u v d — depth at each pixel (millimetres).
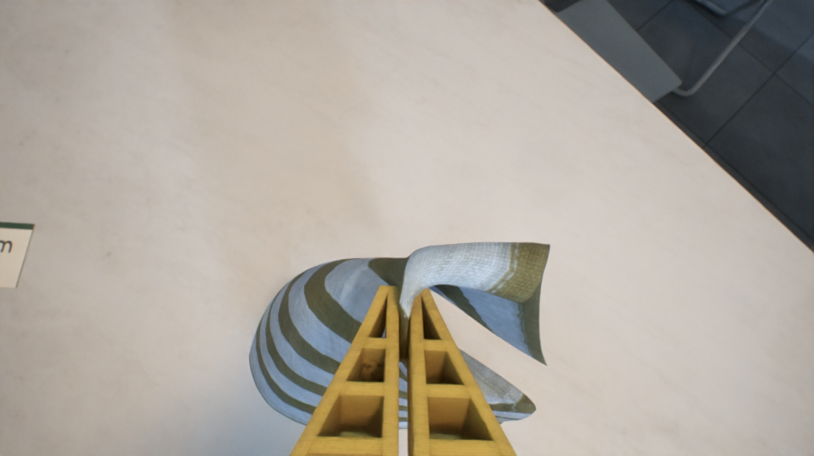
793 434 335
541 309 347
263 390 273
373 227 354
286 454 301
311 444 67
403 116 386
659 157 398
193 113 370
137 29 389
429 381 90
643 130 405
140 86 373
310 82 388
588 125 401
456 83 401
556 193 378
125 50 382
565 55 422
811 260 381
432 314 93
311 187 360
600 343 343
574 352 339
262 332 256
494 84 405
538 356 223
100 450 292
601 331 346
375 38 408
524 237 363
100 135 357
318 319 149
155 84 374
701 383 341
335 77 392
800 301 368
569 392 330
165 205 344
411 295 91
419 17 420
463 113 393
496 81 406
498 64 412
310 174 363
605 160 392
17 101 359
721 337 353
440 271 90
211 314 324
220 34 395
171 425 300
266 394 270
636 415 329
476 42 417
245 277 334
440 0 428
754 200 393
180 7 399
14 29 378
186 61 384
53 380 301
